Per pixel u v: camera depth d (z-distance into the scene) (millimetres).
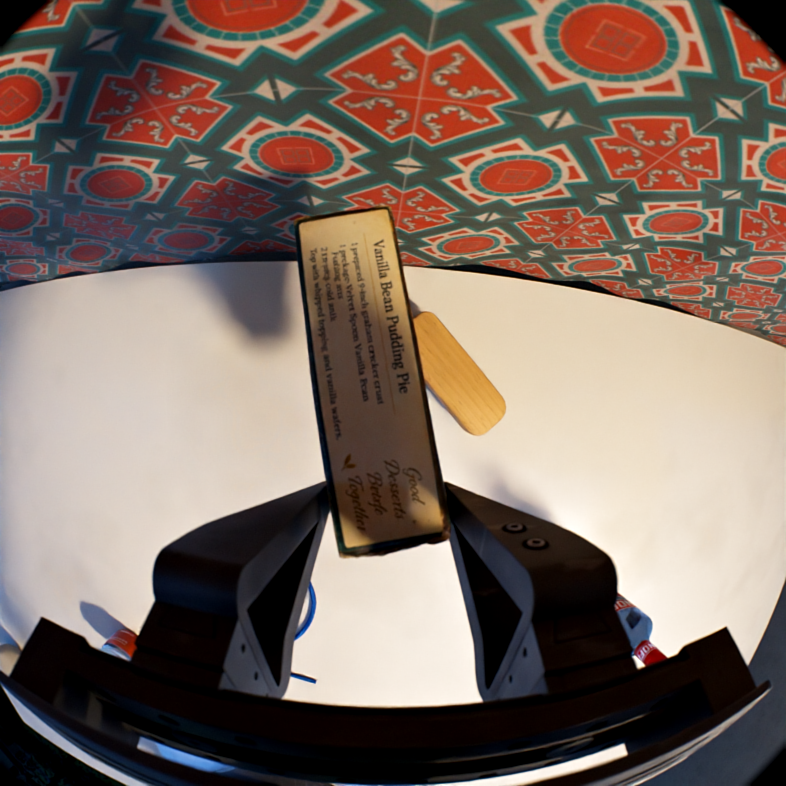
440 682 325
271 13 65
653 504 325
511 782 340
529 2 53
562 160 139
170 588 65
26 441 300
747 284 206
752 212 118
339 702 323
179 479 309
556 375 316
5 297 291
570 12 53
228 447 309
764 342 325
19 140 78
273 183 183
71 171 123
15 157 88
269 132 134
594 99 91
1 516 301
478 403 280
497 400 280
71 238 214
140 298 300
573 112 102
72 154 110
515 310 312
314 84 103
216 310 304
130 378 303
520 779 340
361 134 135
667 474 324
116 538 308
